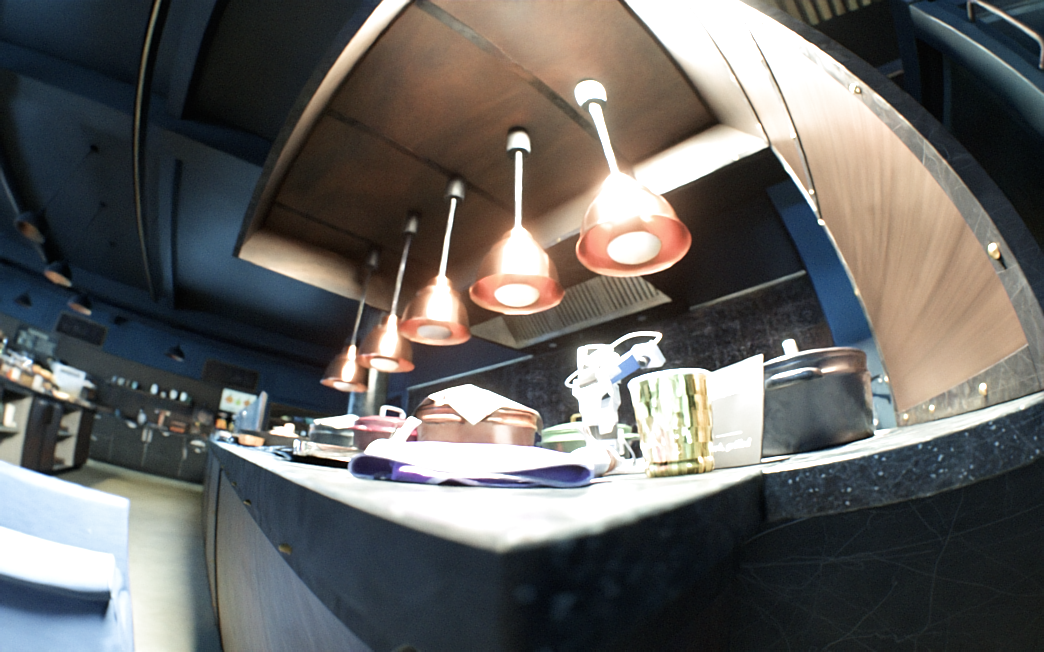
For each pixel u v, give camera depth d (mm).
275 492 158
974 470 86
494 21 937
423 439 637
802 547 154
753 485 163
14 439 1001
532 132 1426
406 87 1185
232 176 2027
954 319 233
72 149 1531
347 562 82
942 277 240
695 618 117
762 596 154
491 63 1105
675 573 82
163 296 4273
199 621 741
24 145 1194
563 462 198
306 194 1717
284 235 2023
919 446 116
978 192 128
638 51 1026
